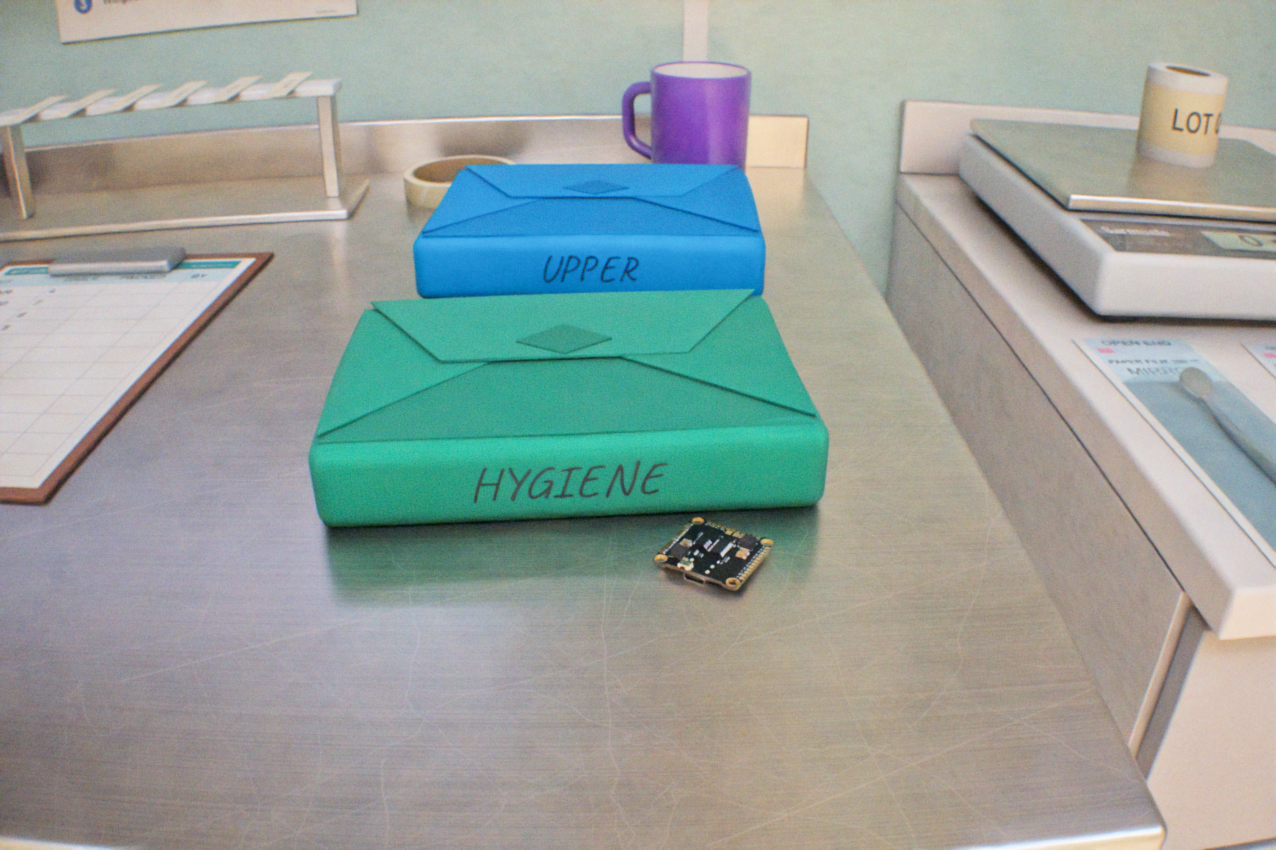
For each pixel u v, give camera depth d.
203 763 0.313
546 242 0.623
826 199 1.016
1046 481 0.654
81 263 0.677
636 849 0.294
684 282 0.634
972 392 0.798
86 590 0.387
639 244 0.624
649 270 0.631
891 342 0.599
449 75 0.938
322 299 0.646
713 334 0.501
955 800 0.309
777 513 0.446
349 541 0.423
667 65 0.836
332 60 0.923
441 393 0.449
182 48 0.904
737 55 0.944
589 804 0.308
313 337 0.596
